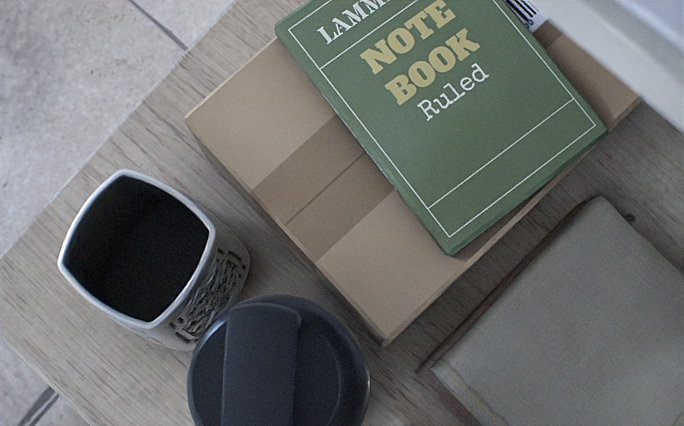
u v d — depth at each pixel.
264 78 0.532
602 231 0.595
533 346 0.585
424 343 0.595
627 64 0.190
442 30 0.523
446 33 0.523
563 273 0.592
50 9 1.581
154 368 0.594
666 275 0.591
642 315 0.587
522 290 0.586
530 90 0.517
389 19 0.525
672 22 0.180
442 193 0.507
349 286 0.511
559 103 0.515
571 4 0.187
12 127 1.545
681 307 0.587
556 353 0.584
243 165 0.524
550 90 0.517
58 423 1.461
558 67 0.520
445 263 0.513
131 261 0.601
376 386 0.591
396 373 0.592
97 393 0.592
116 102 1.550
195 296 0.505
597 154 0.614
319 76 0.519
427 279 0.512
